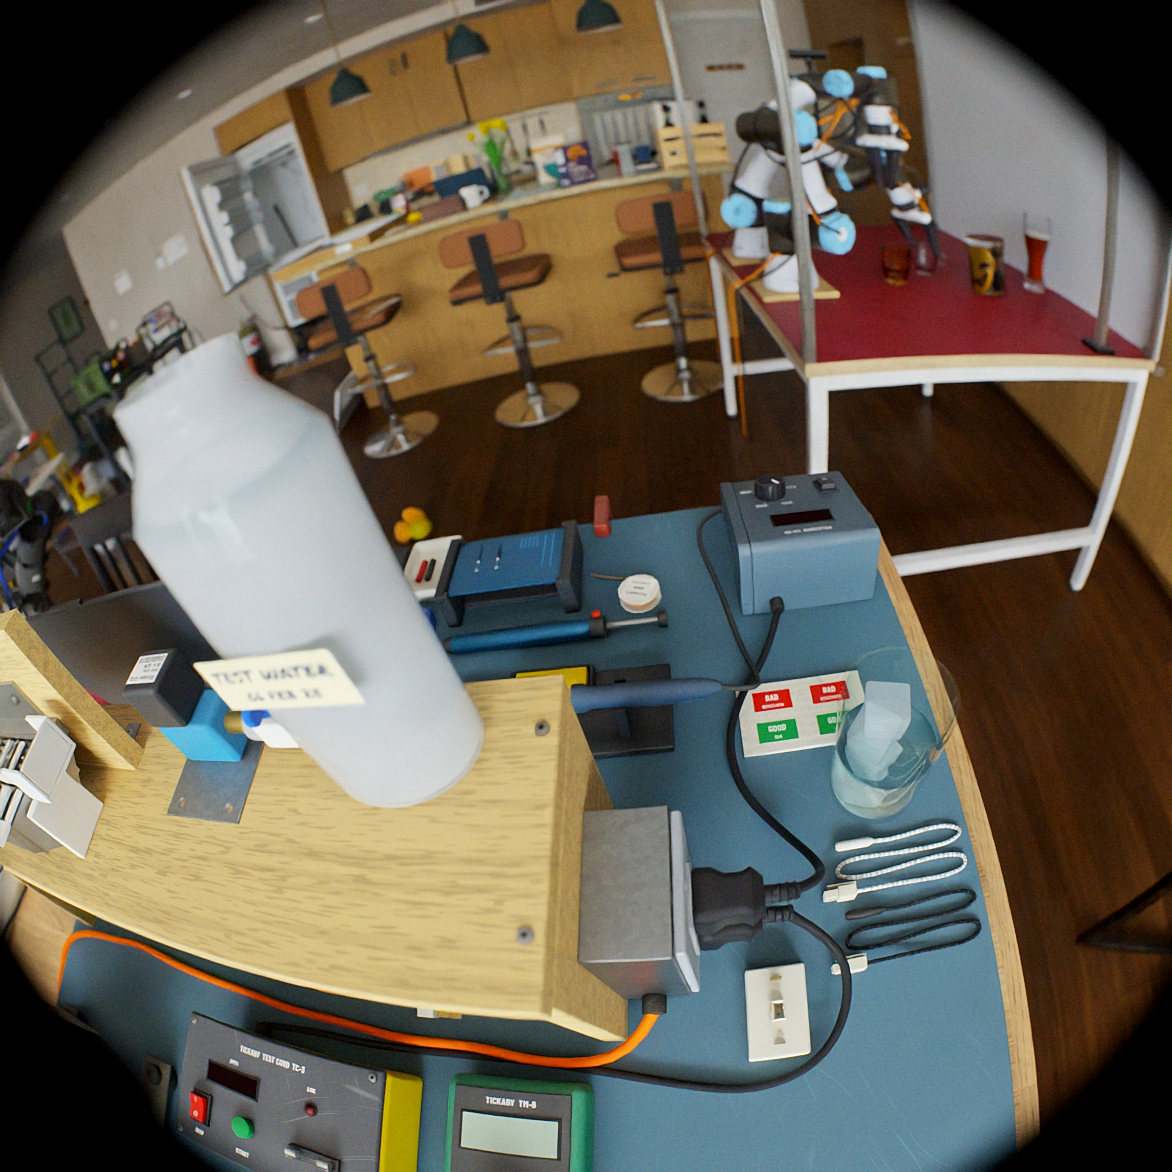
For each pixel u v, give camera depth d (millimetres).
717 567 575
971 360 903
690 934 259
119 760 274
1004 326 978
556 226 2456
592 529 652
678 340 2381
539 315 2782
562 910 217
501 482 2227
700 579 568
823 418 1020
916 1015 268
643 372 2683
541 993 177
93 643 391
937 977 281
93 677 453
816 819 382
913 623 529
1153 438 1110
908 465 1856
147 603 340
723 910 254
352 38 2689
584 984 230
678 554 598
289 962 192
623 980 255
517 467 2281
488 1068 296
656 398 2470
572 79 3122
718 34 3201
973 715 1188
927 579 1497
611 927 233
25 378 4244
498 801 235
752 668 469
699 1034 296
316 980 186
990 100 1003
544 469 2230
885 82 817
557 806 235
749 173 1201
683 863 253
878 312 1077
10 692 232
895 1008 276
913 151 1995
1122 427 983
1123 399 1212
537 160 2487
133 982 341
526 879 209
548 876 209
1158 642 1140
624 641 533
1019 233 1189
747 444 2099
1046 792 1004
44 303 4313
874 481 1827
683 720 464
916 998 276
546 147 2444
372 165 3986
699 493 1944
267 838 237
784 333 1048
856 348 962
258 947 197
